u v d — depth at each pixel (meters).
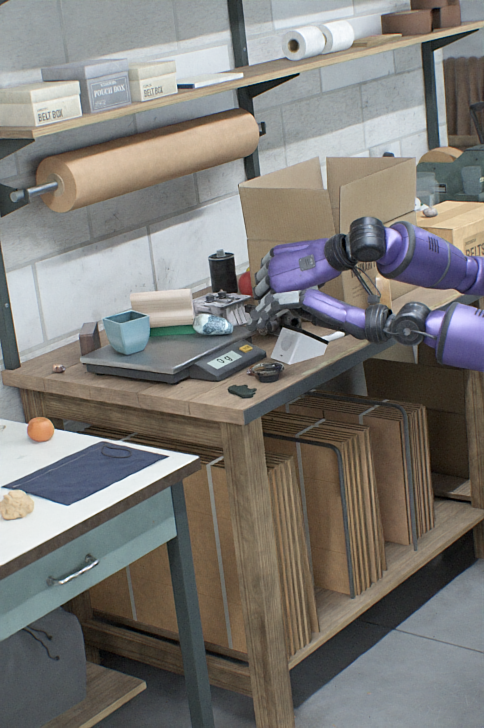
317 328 3.614
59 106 3.320
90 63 3.450
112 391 3.312
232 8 4.104
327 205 3.516
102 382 3.368
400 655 3.704
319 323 3.253
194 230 4.102
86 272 3.768
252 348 3.399
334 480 3.619
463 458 4.349
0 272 3.479
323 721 3.439
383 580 3.764
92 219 3.766
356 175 3.933
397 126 4.905
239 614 3.439
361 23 4.666
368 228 3.260
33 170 3.581
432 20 4.586
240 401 3.120
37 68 3.553
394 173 3.708
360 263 3.638
